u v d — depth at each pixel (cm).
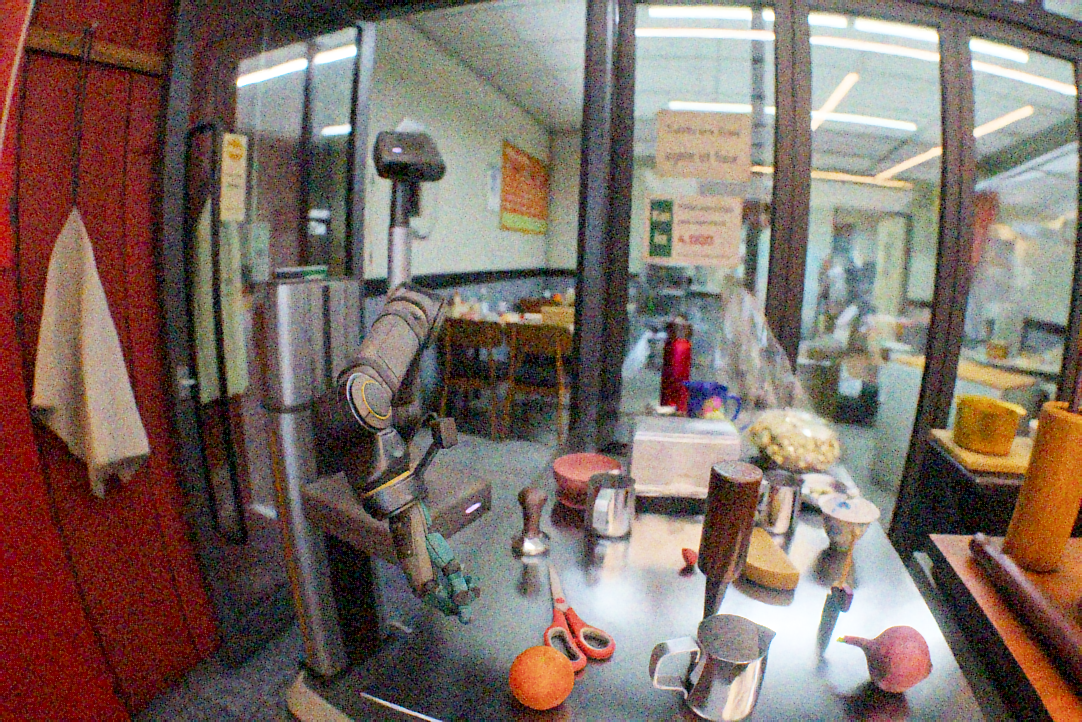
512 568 70.1
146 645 113.9
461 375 363.0
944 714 39.0
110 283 103.8
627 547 76.5
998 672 47.9
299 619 108.2
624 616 60.3
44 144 79.1
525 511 73.8
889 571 66.7
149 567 117.9
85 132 88.7
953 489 89.1
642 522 84.3
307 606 105.0
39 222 82.2
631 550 75.7
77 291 88.1
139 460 104.7
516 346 346.0
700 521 84.6
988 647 49.4
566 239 634.0
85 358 84.7
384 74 281.4
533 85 432.3
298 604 106.6
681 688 44.5
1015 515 64.0
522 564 71.2
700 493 88.5
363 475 46.9
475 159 420.7
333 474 106.8
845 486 91.2
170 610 124.0
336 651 110.7
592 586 66.5
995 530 82.0
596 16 134.7
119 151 99.3
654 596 64.4
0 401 69.5
